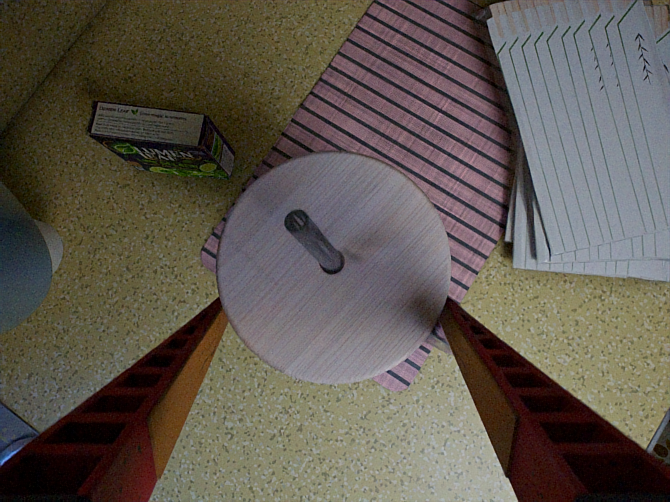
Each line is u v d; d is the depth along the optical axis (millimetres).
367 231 169
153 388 117
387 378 343
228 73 391
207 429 345
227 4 402
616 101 331
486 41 384
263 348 164
